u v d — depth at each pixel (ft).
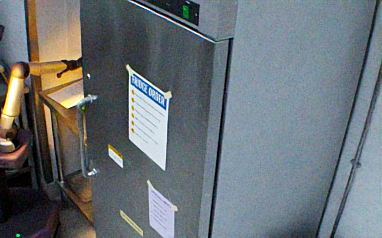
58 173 10.575
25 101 10.180
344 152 6.586
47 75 9.440
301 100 5.201
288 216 6.514
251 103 4.692
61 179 10.675
